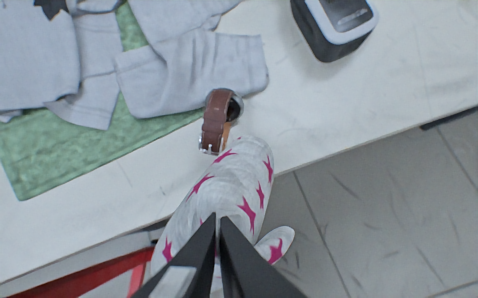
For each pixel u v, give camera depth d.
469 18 0.393
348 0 0.326
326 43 0.327
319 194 1.096
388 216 1.090
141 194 0.321
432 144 1.166
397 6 0.394
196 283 0.077
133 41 0.361
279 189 1.093
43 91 0.333
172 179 0.326
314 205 1.085
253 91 0.348
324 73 0.368
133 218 0.314
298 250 1.044
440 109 0.362
